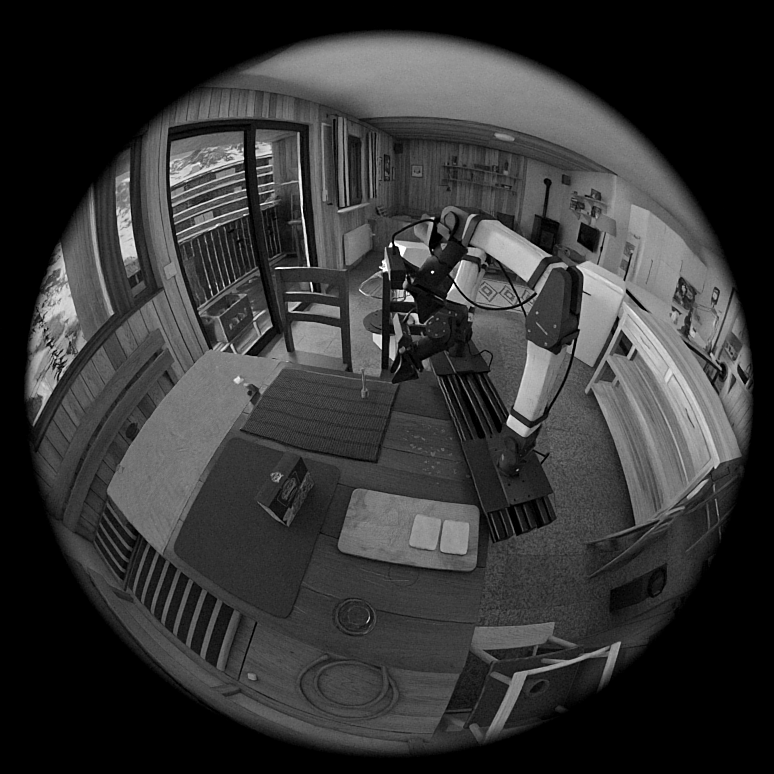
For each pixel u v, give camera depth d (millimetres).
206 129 687
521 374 2071
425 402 823
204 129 671
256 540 508
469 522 543
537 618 825
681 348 987
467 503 593
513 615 867
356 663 475
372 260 4024
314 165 1954
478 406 767
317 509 577
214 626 465
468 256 661
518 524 516
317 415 781
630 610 617
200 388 860
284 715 249
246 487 603
